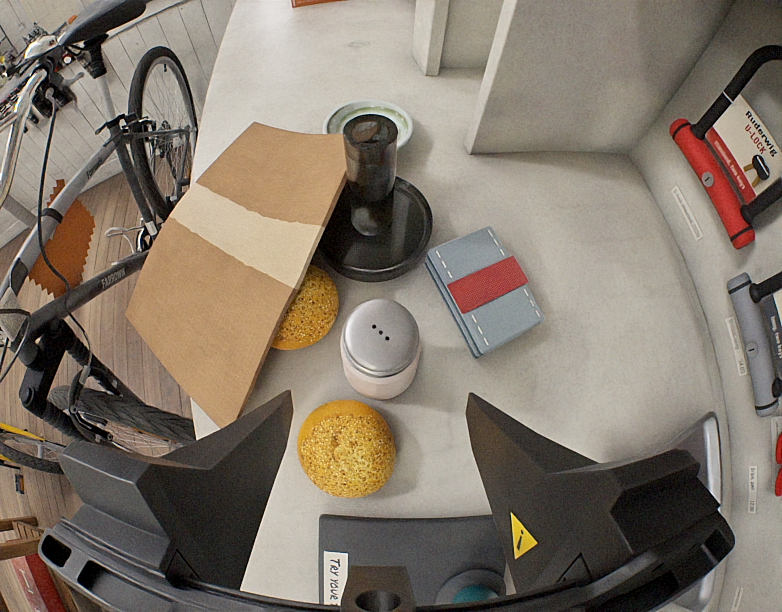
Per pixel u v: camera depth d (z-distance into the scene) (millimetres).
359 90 368
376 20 445
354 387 240
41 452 663
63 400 367
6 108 526
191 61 974
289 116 352
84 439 352
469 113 359
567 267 297
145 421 389
